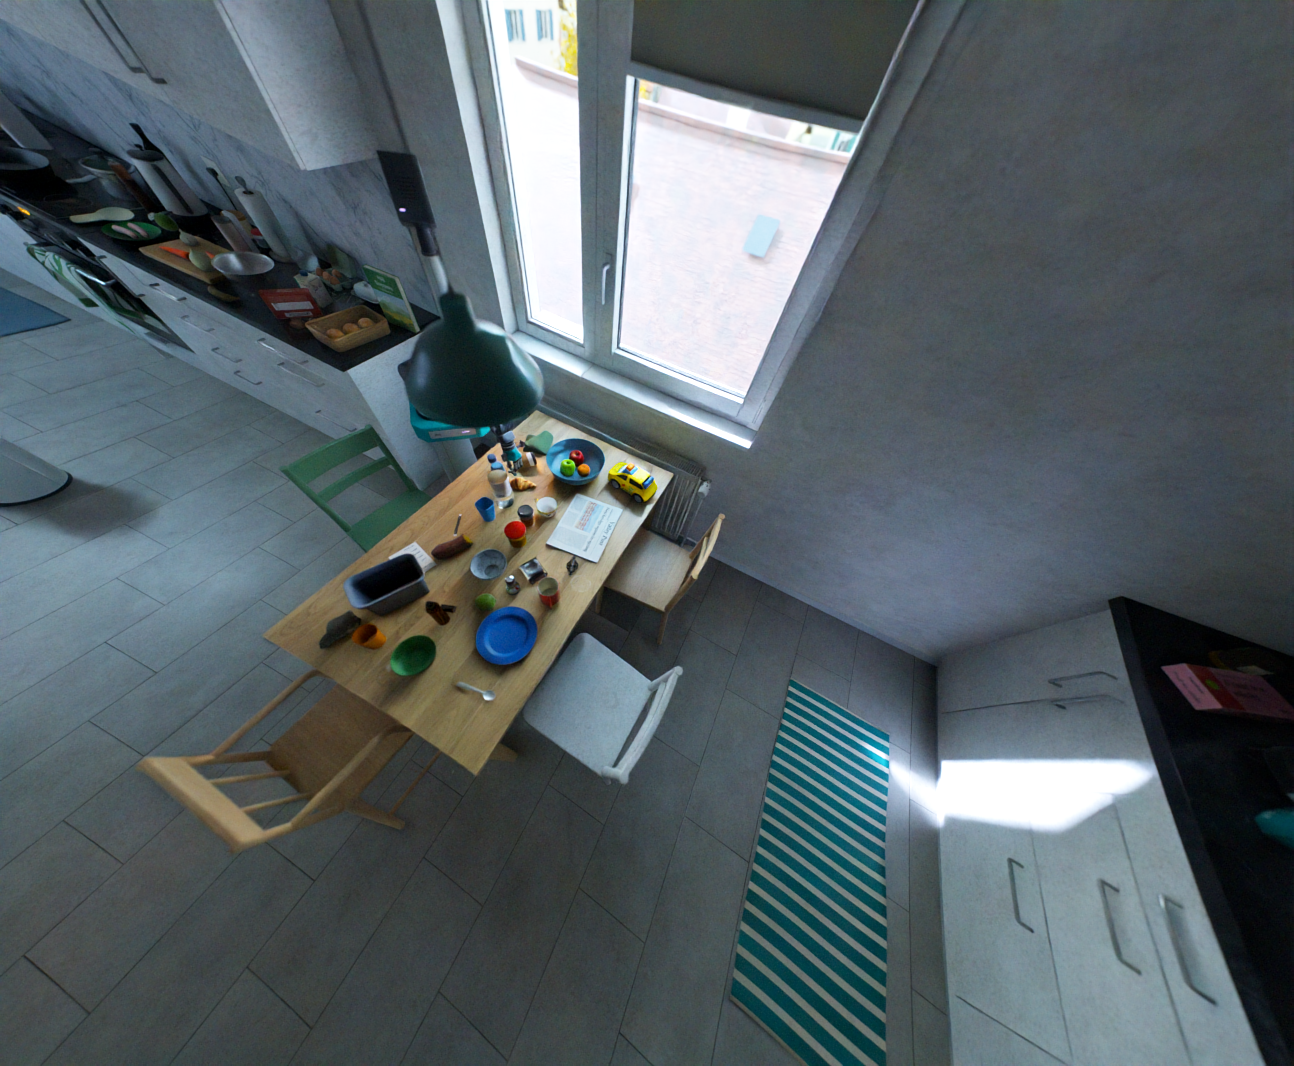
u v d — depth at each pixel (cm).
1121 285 99.1
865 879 167.4
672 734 187.7
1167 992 108.9
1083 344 107.7
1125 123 86.1
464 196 157.7
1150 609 147.2
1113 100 85.1
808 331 139.5
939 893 169.0
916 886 169.0
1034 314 107.1
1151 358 105.3
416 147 154.6
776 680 207.7
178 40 135.6
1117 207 92.4
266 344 203.0
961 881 157.8
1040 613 169.2
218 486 241.9
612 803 170.7
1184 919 110.5
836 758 189.9
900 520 165.6
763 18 99.9
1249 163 84.8
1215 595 138.1
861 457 153.2
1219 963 104.4
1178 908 111.8
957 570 171.3
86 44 156.2
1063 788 141.3
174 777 97.4
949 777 179.2
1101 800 131.9
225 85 137.7
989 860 152.0
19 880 151.2
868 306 119.4
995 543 155.1
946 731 190.8
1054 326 107.3
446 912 150.0
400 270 200.9
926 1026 150.0
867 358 128.7
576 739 143.0
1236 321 97.3
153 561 213.4
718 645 215.2
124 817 159.8
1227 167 85.7
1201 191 88.1
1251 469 113.4
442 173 156.1
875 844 173.9
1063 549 146.3
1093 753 138.6
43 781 164.7
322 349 183.9
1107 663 146.9
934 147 96.0
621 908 154.3
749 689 203.5
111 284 231.5
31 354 283.5
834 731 196.5
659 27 108.4
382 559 144.9
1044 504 138.0
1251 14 77.0
